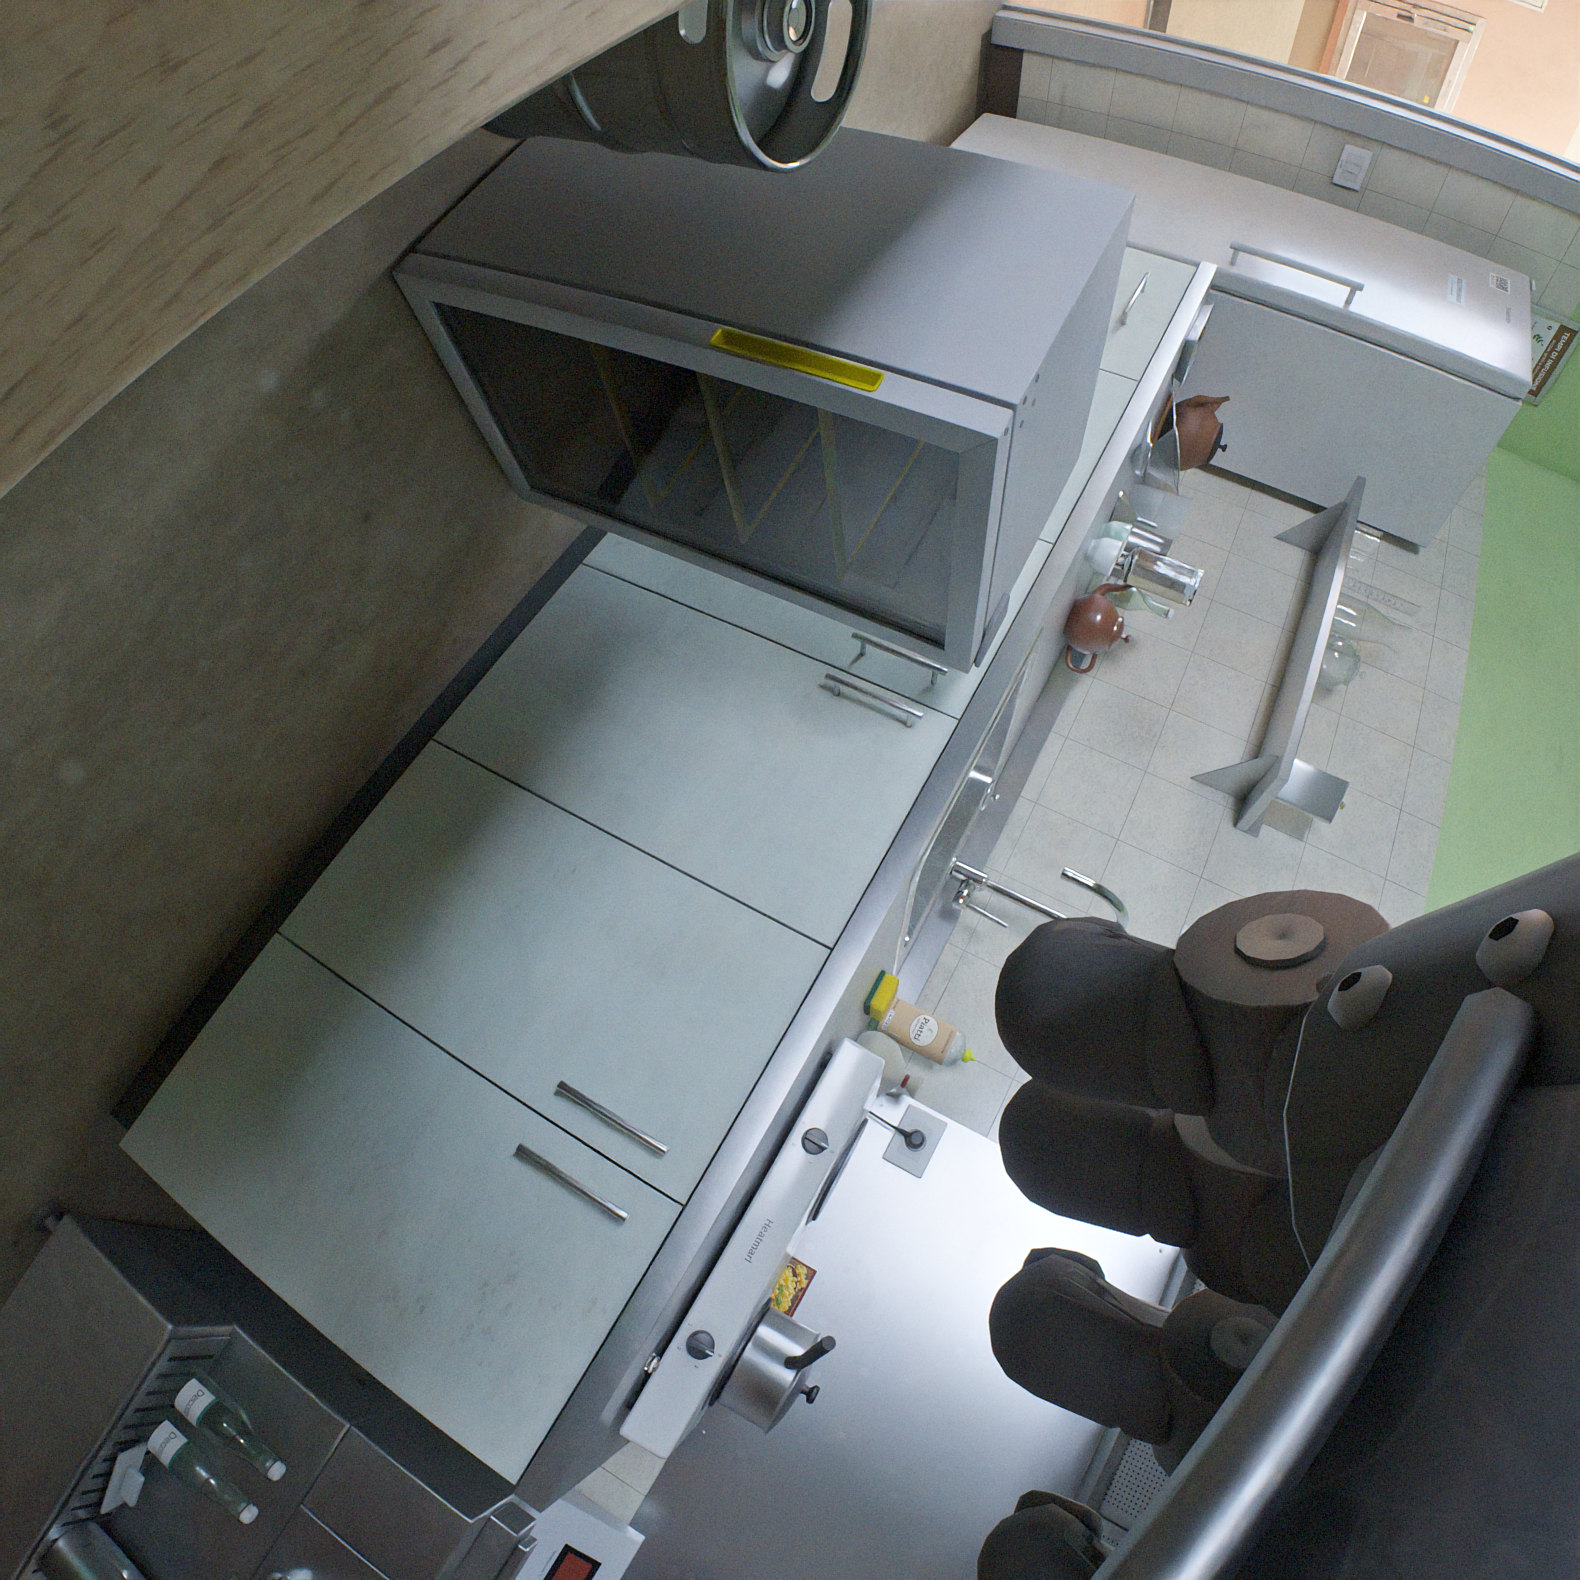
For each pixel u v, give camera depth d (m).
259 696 1.232
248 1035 1.230
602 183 1.101
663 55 0.696
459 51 0.165
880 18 1.841
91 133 0.114
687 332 0.962
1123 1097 0.075
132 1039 1.245
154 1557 1.029
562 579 1.709
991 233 0.966
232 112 0.133
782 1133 1.275
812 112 0.887
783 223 1.017
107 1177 1.285
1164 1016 0.069
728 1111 1.147
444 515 1.414
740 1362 1.185
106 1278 1.092
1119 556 1.810
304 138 0.147
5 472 0.128
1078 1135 0.089
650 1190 1.103
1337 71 3.547
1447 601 2.255
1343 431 2.169
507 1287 1.053
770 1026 1.198
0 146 0.103
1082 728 2.127
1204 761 2.062
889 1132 1.708
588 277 1.025
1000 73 2.487
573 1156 1.129
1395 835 1.934
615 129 0.811
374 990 1.254
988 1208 1.626
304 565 1.208
